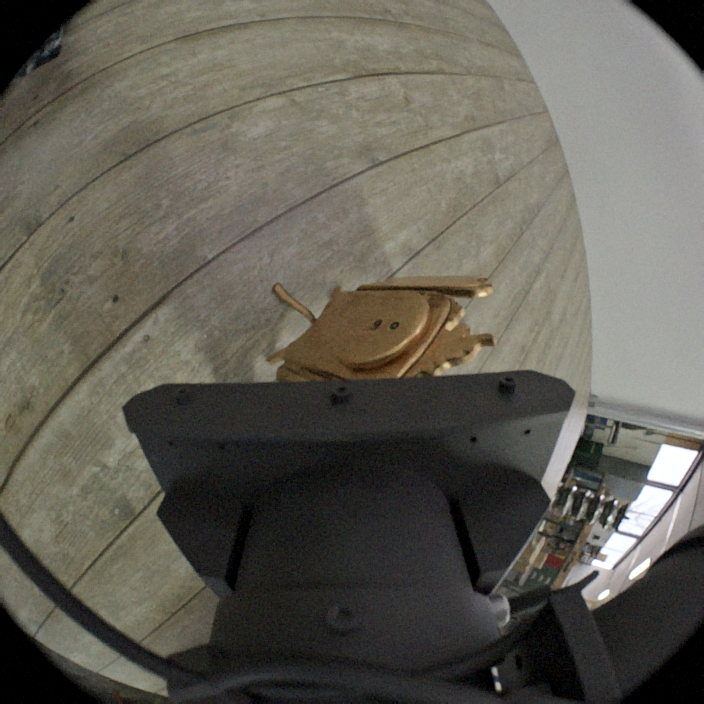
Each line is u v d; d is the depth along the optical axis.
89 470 0.126
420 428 0.058
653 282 0.620
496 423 0.059
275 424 0.060
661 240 0.528
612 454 4.970
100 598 0.115
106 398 0.135
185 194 0.148
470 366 0.354
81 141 0.094
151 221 0.139
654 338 0.707
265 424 0.060
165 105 0.122
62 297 0.111
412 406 0.065
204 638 0.173
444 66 0.271
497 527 0.067
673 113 0.258
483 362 0.373
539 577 3.270
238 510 0.075
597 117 0.455
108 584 0.124
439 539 0.057
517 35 0.412
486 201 0.342
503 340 0.404
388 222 0.247
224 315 0.177
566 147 0.587
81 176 0.102
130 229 0.131
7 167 0.059
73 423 0.120
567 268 0.605
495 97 0.353
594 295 0.818
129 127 0.112
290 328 0.206
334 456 0.072
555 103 0.512
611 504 1.856
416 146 0.256
